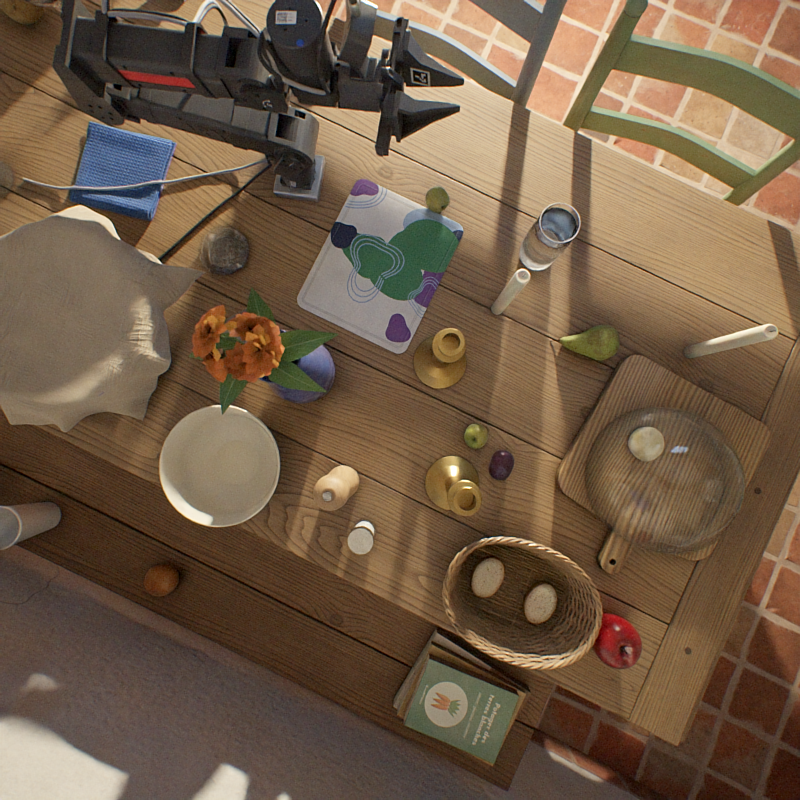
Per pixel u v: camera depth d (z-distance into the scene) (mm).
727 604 836
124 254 728
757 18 1699
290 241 869
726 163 892
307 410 851
